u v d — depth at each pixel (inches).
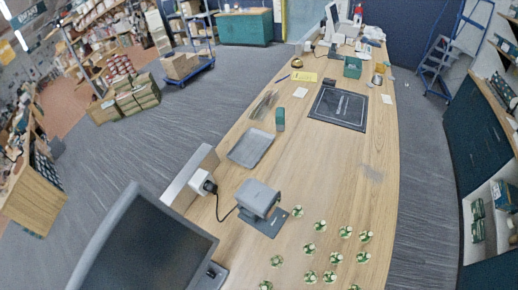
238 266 17.26
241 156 26.69
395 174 22.90
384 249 16.87
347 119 30.16
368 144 26.71
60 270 35.57
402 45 105.01
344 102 33.20
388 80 38.86
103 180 67.03
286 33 145.51
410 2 79.83
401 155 66.60
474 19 50.89
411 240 45.21
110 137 86.44
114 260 7.22
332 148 26.70
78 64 64.52
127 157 75.41
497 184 29.72
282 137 28.71
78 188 63.92
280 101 34.64
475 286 21.75
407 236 46.32
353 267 16.20
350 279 15.42
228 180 24.35
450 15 68.86
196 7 138.17
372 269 15.70
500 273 15.64
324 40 54.99
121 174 68.99
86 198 60.45
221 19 133.64
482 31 46.20
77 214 54.69
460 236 40.73
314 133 28.84
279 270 16.82
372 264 16.05
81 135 91.89
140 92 90.32
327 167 24.67
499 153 30.68
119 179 67.24
